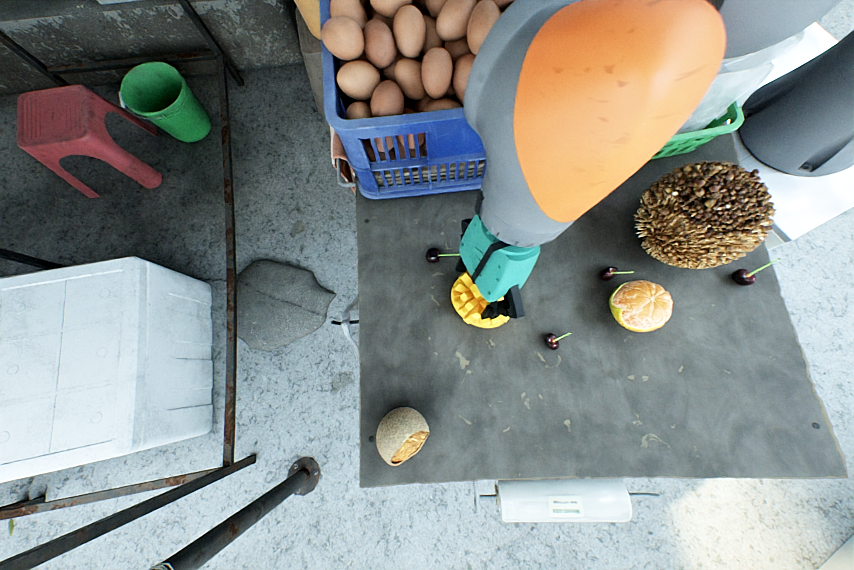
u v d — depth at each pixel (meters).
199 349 1.321
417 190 0.625
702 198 0.488
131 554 1.243
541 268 0.597
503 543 1.184
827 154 0.779
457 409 0.549
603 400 0.542
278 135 1.614
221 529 0.804
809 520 1.167
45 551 0.656
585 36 0.227
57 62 1.600
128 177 1.594
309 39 1.400
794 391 0.535
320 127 1.613
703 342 0.556
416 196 0.643
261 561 1.213
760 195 0.489
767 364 0.545
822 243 1.365
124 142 1.637
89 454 1.001
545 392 0.549
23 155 1.641
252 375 1.359
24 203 1.584
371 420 0.552
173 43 1.562
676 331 0.561
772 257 1.362
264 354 1.376
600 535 1.178
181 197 1.560
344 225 1.492
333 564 1.198
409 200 0.642
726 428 0.527
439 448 0.537
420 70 0.481
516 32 0.271
